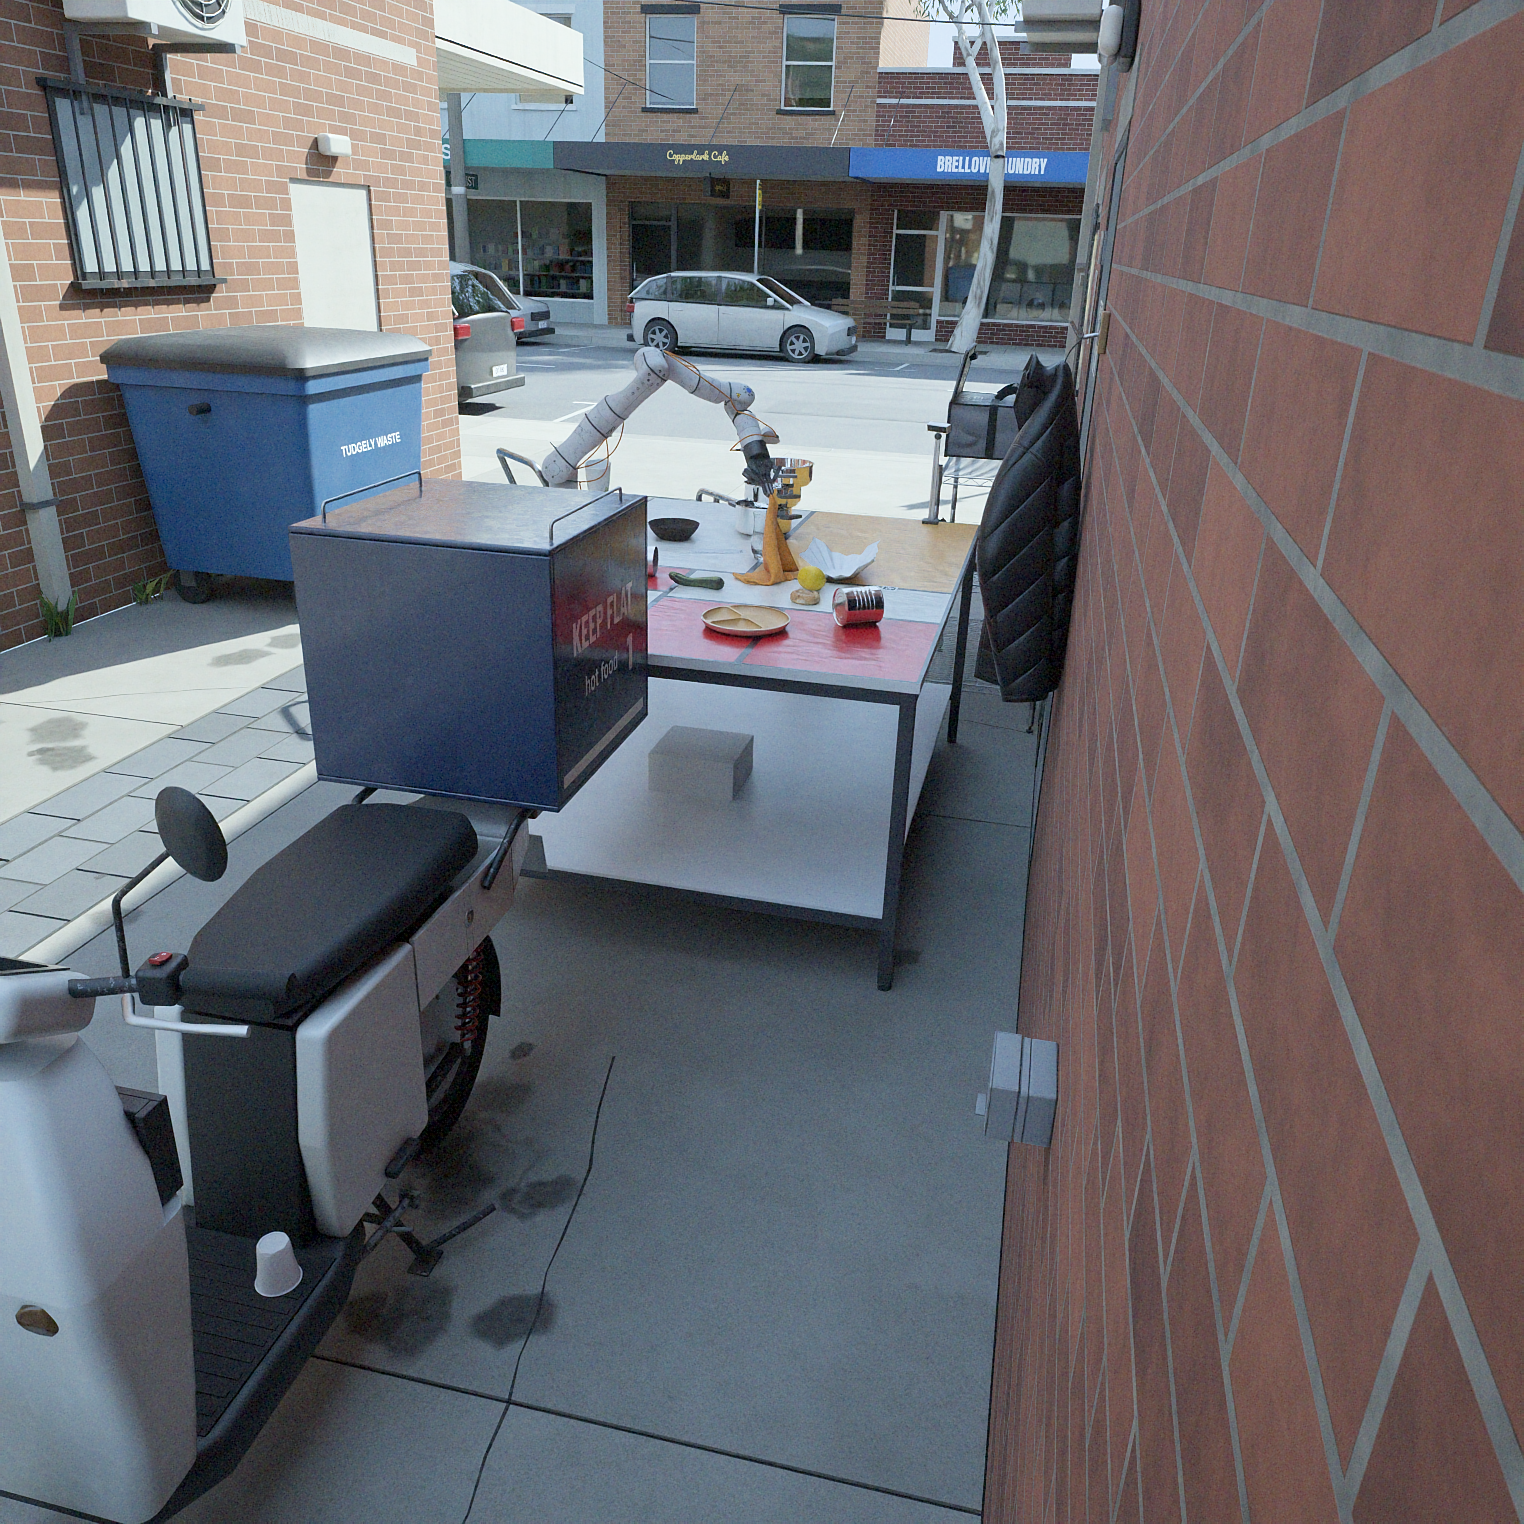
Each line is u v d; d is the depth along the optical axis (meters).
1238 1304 0.430
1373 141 0.441
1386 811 0.332
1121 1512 0.624
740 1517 1.900
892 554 4.112
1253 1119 0.442
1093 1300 0.849
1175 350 1.101
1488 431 0.290
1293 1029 0.401
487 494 2.645
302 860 2.154
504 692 2.334
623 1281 2.322
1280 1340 0.372
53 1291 1.342
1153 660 0.967
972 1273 2.370
